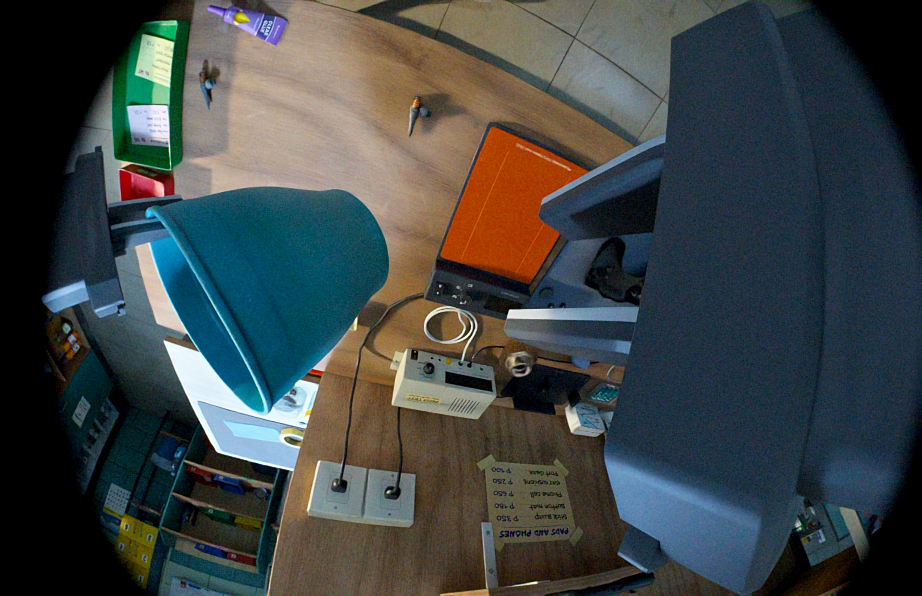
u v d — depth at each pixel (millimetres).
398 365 630
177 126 276
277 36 250
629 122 1011
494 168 382
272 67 273
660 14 755
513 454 688
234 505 1974
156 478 1730
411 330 571
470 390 585
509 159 376
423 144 362
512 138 358
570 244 475
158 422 2037
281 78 284
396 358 615
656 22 774
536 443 738
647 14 758
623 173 74
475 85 322
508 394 733
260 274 166
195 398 673
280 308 177
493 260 475
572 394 752
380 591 387
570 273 513
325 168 365
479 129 357
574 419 764
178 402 1921
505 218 430
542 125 359
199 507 1693
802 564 708
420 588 414
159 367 1636
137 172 287
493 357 643
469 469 617
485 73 314
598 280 519
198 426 1974
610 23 786
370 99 319
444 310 540
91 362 1319
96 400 1375
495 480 617
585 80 912
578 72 894
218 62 250
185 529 1611
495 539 522
